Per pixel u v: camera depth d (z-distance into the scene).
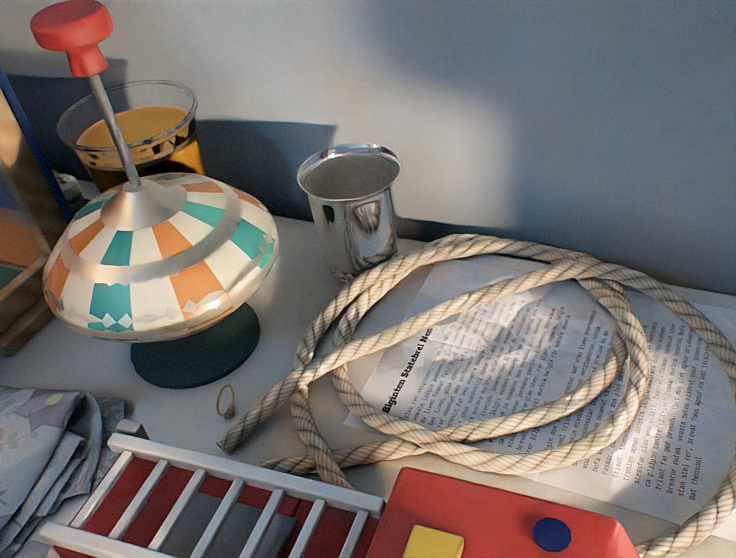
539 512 0.304
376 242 0.541
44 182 0.569
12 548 0.439
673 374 0.474
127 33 0.624
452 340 0.518
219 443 0.462
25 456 0.462
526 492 0.425
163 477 0.381
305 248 0.614
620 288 0.519
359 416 0.465
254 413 0.470
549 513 0.303
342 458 0.445
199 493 0.368
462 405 0.475
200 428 0.488
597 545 0.291
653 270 0.560
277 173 0.654
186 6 0.582
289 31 0.557
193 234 0.454
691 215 0.520
